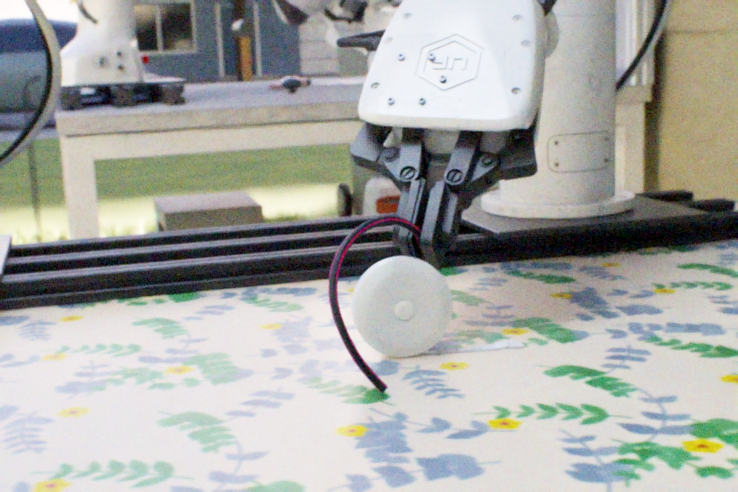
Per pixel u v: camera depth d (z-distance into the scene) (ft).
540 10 2.102
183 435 1.559
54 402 1.732
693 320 2.067
